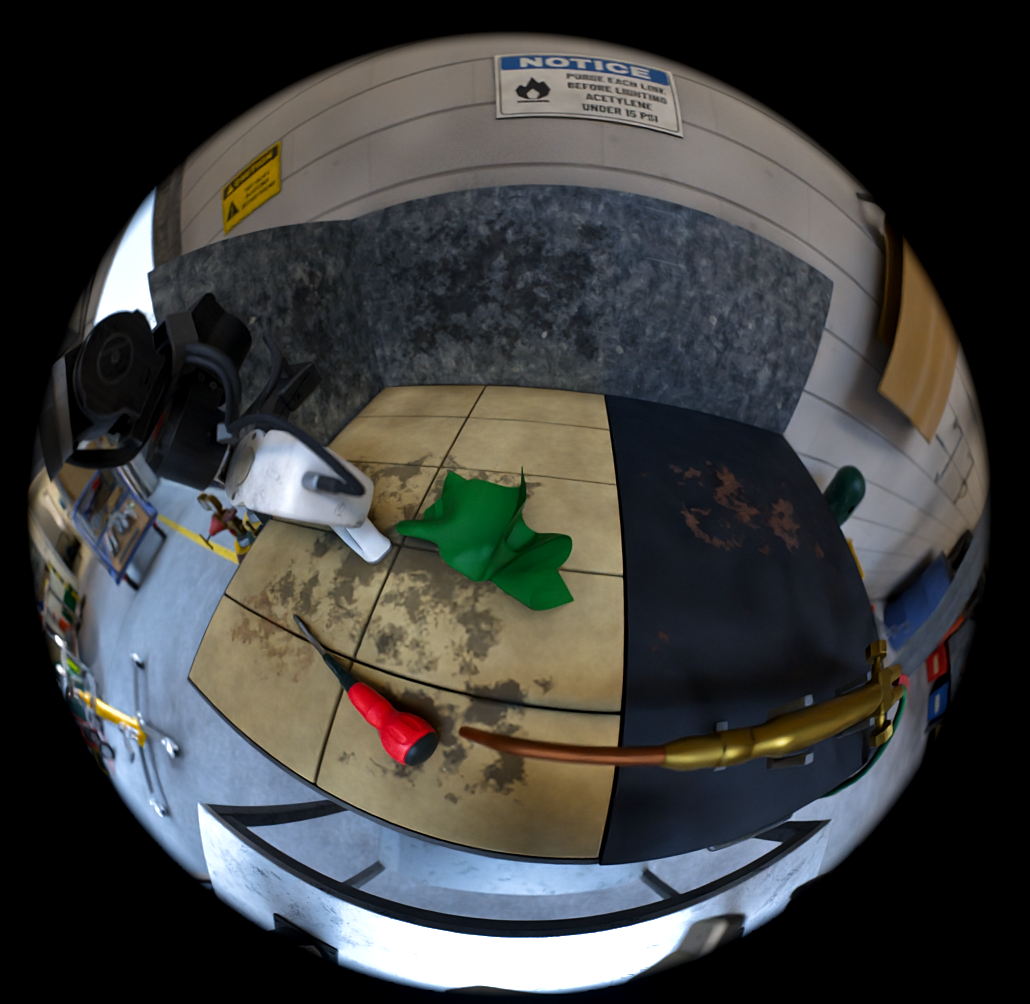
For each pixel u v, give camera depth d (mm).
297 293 280
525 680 209
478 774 159
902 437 282
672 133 116
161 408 78
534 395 512
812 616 206
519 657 222
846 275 150
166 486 1907
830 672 157
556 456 391
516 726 184
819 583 231
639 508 324
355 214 309
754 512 314
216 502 579
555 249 337
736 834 84
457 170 252
